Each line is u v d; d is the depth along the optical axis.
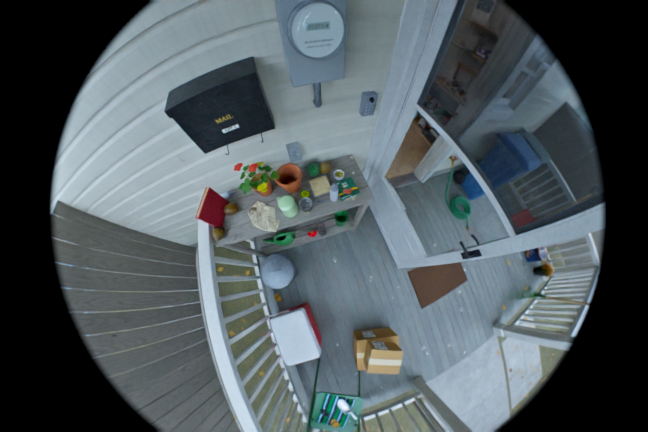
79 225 0.433
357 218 1.281
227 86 0.376
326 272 1.574
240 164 0.712
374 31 0.396
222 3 0.211
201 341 1.165
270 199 0.949
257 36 0.335
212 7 0.209
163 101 0.379
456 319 1.305
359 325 1.365
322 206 0.922
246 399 0.501
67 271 0.296
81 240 0.433
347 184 0.937
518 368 0.902
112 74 0.192
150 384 0.482
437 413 0.630
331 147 0.968
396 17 0.352
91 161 0.341
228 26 0.275
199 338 1.161
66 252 0.315
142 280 0.842
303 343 1.030
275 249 1.515
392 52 0.482
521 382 0.797
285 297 1.483
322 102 0.656
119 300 0.591
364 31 0.393
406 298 1.440
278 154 0.870
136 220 0.828
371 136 0.959
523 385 0.765
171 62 0.287
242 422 0.423
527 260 1.436
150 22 0.153
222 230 0.831
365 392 1.085
